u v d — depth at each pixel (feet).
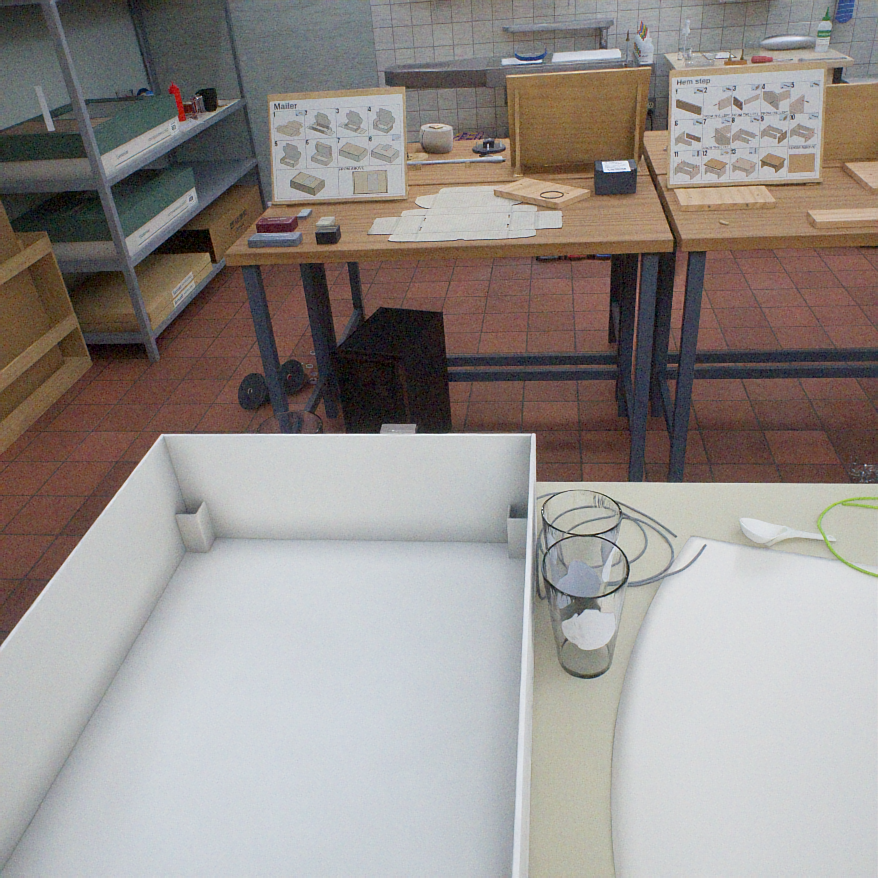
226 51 15.163
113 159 10.901
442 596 3.261
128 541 3.124
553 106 8.359
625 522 3.596
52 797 2.611
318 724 2.776
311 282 9.172
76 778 2.665
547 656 2.978
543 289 13.176
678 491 3.758
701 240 6.683
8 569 8.099
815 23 13.831
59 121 11.219
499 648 3.006
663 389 8.926
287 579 3.417
